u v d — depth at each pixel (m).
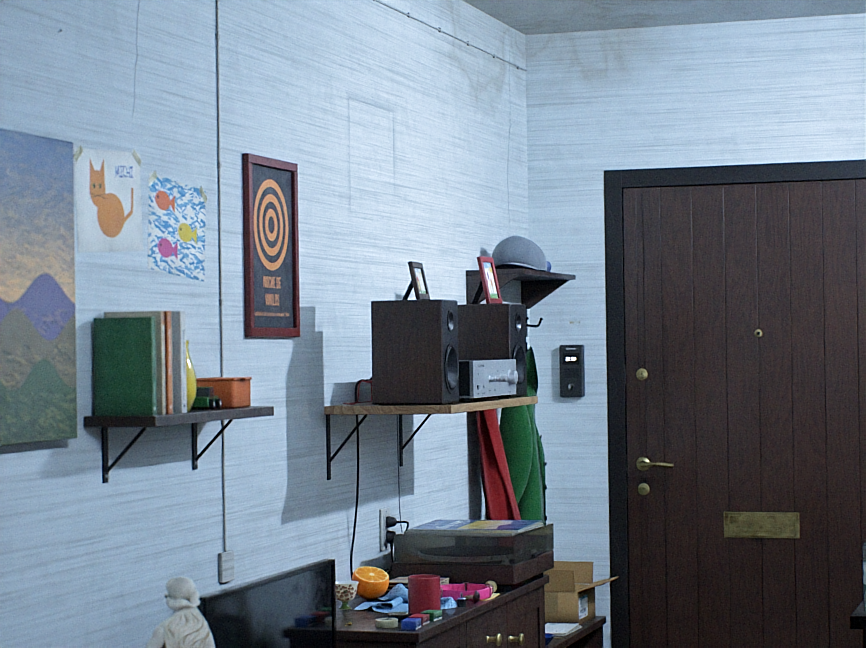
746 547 7.115
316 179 5.323
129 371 4.051
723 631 7.139
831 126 7.031
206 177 4.651
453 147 6.498
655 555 7.214
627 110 7.252
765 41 7.102
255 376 4.906
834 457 7.023
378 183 5.794
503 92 7.077
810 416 7.049
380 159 5.815
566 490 7.315
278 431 5.041
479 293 5.914
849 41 7.013
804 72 7.060
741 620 7.119
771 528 7.083
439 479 6.295
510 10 6.824
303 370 5.210
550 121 7.339
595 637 7.194
